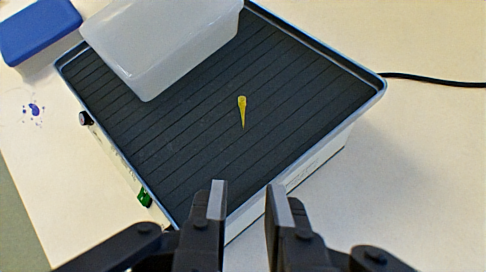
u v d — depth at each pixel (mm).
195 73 402
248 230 416
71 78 451
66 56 462
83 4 722
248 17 424
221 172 334
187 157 350
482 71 439
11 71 675
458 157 397
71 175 520
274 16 400
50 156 548
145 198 414
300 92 355
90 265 101
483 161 388
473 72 441
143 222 119
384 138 429
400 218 381
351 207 400
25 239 1492
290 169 306
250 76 379
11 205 1596
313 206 411
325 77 356
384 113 444
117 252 106
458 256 352
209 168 339
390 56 482
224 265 404
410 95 447
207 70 400
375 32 508
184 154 354
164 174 348
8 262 1459
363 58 491
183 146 358
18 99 631
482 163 387
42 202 510
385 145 424
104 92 424
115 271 101
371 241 378
